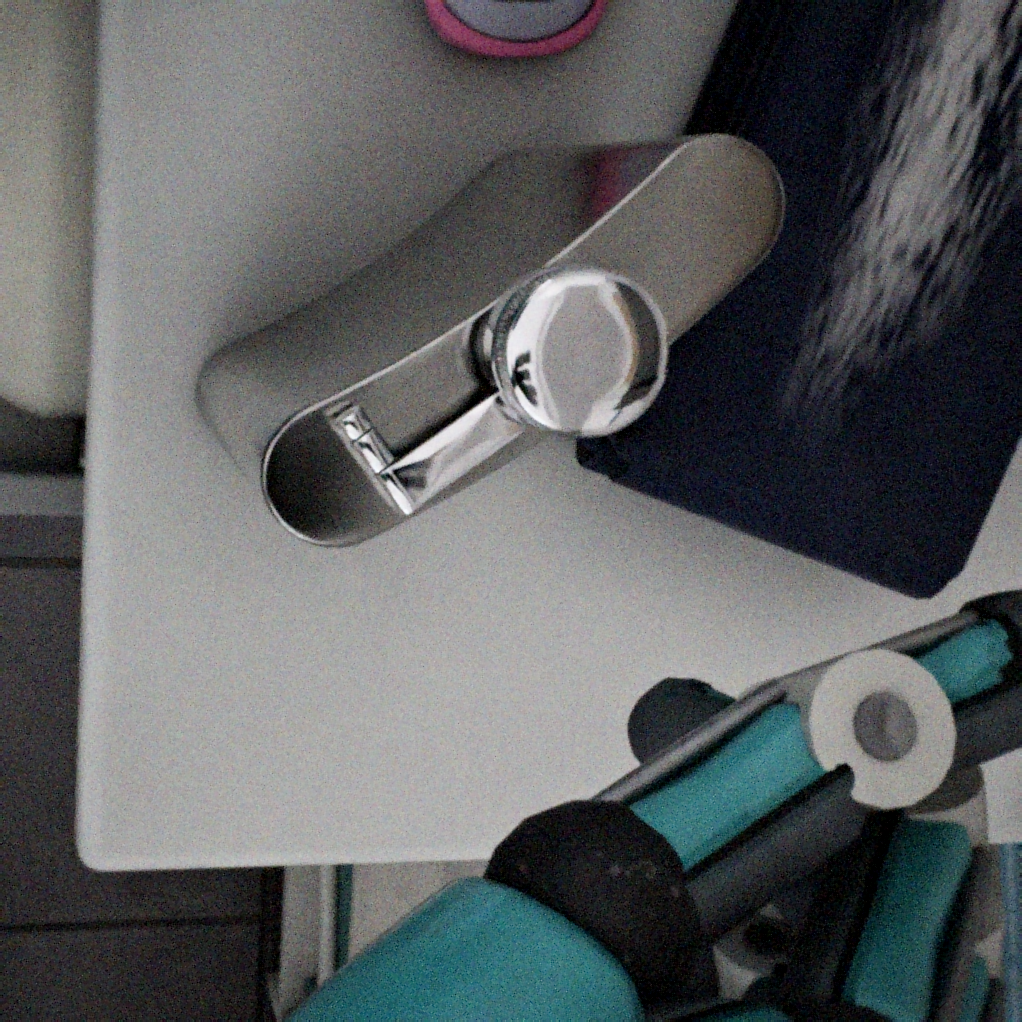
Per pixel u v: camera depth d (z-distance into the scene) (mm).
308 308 370
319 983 1311
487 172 377
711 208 275
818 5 352
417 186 382
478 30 366
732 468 364
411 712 402
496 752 409
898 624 429
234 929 1444
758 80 364
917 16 357
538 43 369
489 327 263
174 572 383
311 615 393
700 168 274
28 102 547
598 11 371
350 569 393
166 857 395
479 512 398
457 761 407
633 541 409
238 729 393
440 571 398
